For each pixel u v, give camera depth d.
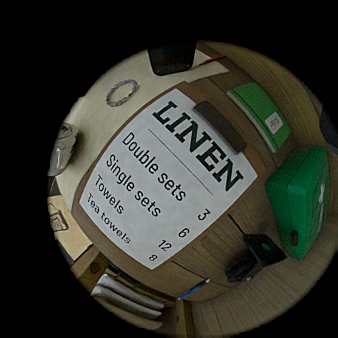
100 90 0.076
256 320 0.082
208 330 0.103
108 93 0.080
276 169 0.165
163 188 0.134
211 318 0.146
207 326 0.119
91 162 0.108
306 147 0.130
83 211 0.113
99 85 0.070
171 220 0.144
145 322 0.099
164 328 0.129
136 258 0.145
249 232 0.178
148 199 0.133
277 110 0.134
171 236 0.148
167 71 0.092
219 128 0.124
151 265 0.153
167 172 0.131
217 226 0.162
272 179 0.150
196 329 0.115
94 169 0.108
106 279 0.144
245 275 0.137
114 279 0.163
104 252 0.136
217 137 0.134
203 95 0.118
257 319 0.084
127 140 0.113
